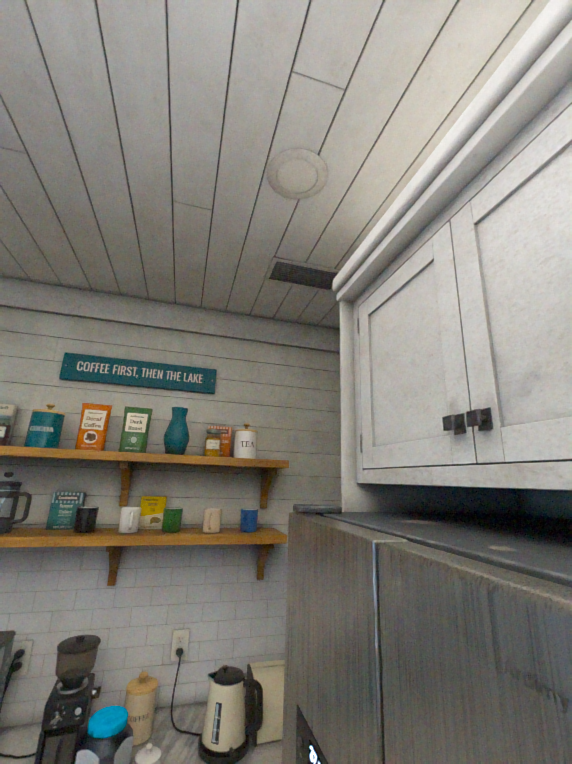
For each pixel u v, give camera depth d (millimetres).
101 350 1734
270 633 1621
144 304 1831
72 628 1426
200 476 1715
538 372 538
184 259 1493
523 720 290
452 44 735
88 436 1488
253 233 1321
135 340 1792
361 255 1013
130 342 1783
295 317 1988
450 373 710
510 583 323
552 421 502
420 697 406
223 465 1562
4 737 1250
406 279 899
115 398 1697
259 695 1267
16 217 1281
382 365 982
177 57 775
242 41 742
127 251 1453
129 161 1036
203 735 1221
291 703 789
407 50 748
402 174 1047
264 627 1620
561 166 538
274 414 1899
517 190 610
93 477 1587
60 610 1430
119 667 1436
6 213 1262
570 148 527
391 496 1062
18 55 781
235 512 1719
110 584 1486
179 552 1601
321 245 1374
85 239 1388
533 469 521
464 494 1134
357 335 1137
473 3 671
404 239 888
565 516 1047
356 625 558
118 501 1592
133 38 744
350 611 580
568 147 530
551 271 535
